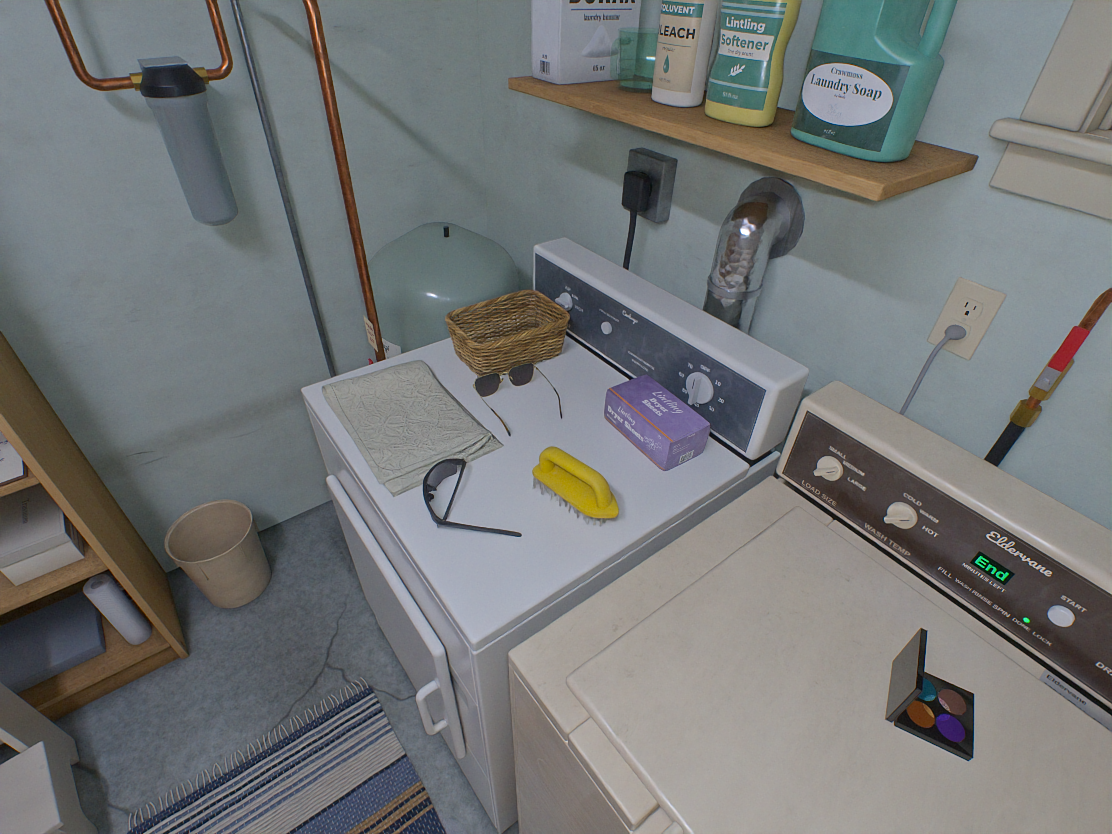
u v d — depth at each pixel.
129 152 1.232
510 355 1.160
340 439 1.027
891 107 0.665
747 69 0.793
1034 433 0.838
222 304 1.524
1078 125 0.662
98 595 1.402
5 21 1.013
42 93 1.096
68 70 1.102
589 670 0.688
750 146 0.749
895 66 0.642
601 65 1.079
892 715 0.636
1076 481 0.815
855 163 0.701
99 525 1.352
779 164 0.726
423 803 1.369
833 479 0.880
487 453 1.008
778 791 0.590
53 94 1.107
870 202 0.906
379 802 1.366
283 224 1.512
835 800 0.585
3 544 1.246
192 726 1.488
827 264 1.005
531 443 1.034
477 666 0.778
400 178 1.640
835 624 0.744
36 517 1.309
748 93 0.806
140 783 1.377
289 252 1.560
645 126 0.876
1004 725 0.646
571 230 1.555
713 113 0.858
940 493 0.757
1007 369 0.836
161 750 1.438
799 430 0.908
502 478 0.964
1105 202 0.670
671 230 1.268
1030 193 0.726
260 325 1.618
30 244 1.209
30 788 1.143
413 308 1.393
